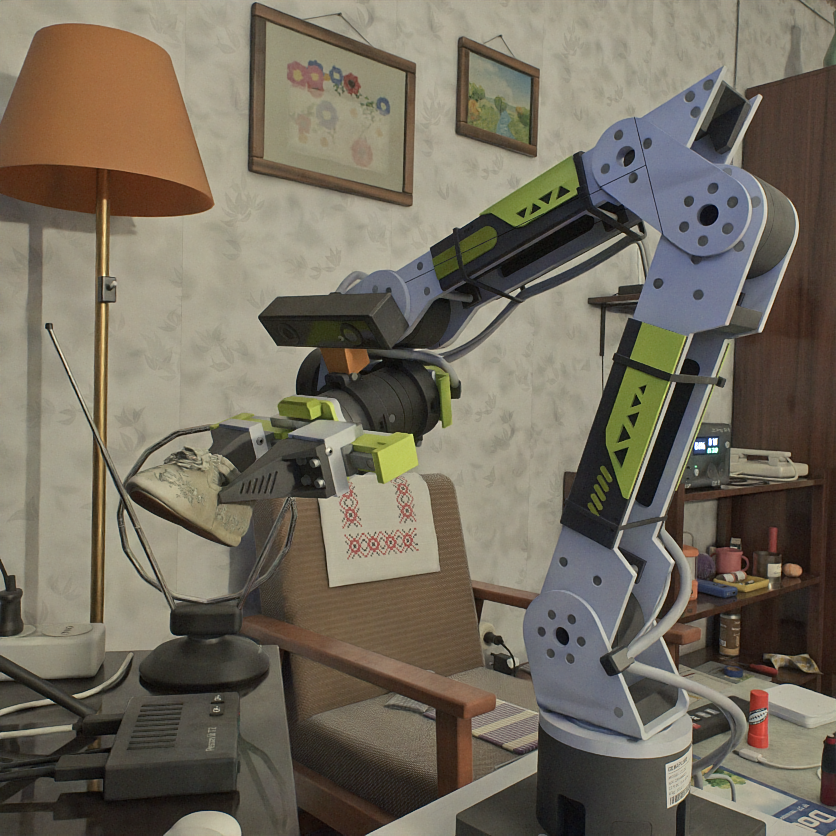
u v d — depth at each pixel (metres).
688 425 0.516
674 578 2.177
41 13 1.442
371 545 1.723
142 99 1.206
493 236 0.542
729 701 0.507
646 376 0.473
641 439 0.475
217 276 1.681
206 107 1.651
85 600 1.531
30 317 1.448
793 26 3.301
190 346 1.648
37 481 1.467
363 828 1.337
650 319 0.477
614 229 0.549
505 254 0.539
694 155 0.454
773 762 1.160
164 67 1.264
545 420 2.388
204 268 1.662
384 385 0.609
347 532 1.691
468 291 0.624
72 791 0.577
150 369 1.595
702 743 1.216
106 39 1.201
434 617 1.794
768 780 1.105
